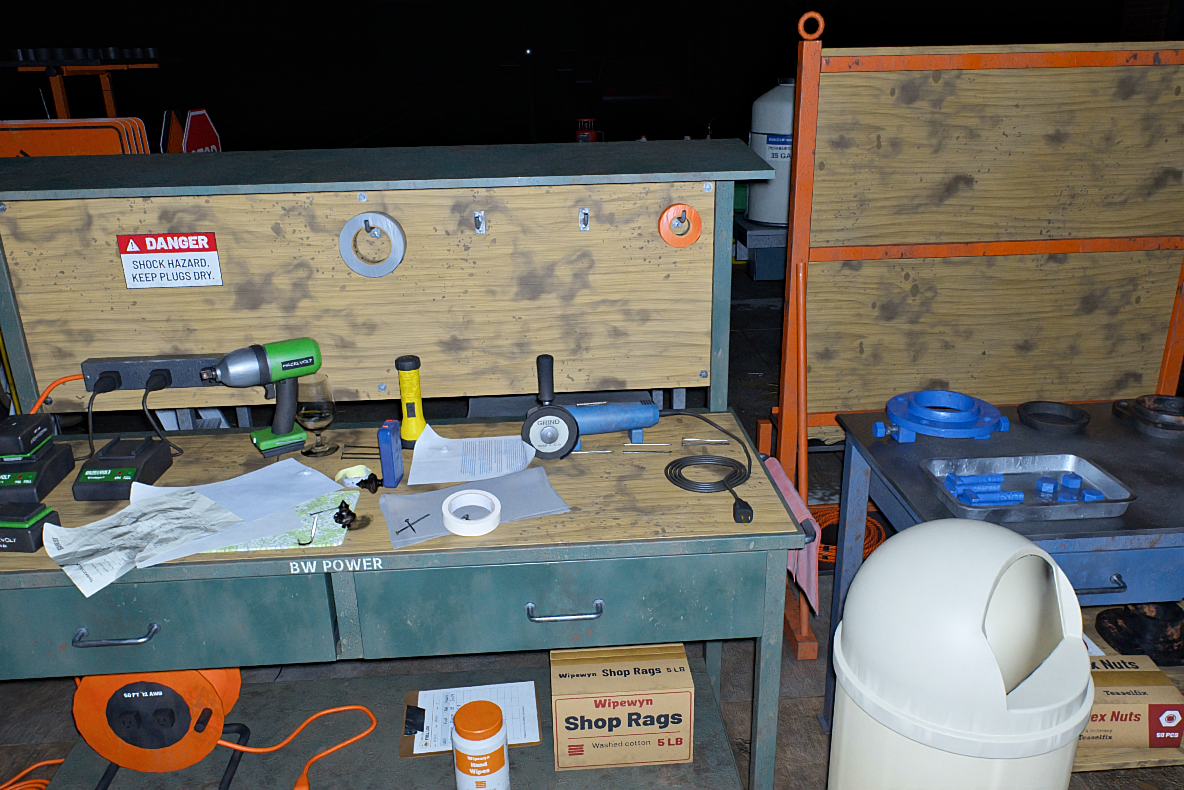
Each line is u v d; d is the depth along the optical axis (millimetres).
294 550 1578
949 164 2549
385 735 2121
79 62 5909
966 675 1272
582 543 1586
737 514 1630
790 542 1604
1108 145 2560
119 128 4016
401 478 1827
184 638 1596
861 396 2773
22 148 4022
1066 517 1662
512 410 2909
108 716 1906
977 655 1268
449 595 1602
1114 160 2576
